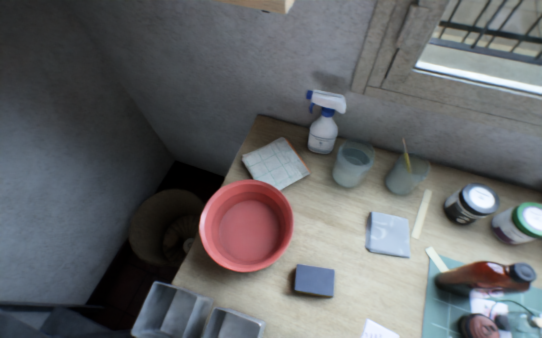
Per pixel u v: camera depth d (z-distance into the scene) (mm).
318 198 751
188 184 1654
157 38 791
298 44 637
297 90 765
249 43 686
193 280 660
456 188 751
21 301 958
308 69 688
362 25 546
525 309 605
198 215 1534
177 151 1491
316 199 750
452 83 560
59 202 983
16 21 709
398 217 703
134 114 1202
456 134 694
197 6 648
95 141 1051
